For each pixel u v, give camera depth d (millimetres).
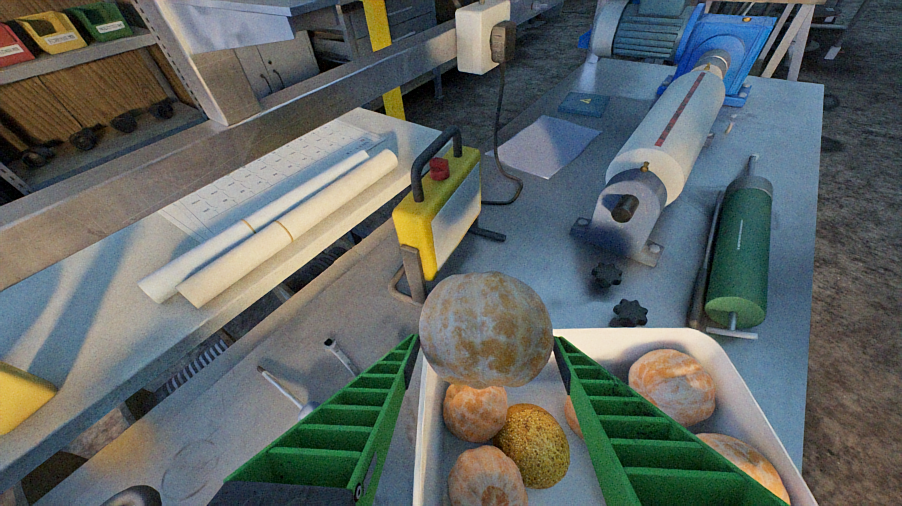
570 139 750
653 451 98
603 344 326
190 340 451
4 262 236
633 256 492
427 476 260
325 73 401
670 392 281
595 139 743
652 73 972
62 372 419
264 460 100
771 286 446
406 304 473
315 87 370
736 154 660
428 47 473
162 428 381
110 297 502
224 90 299
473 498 262
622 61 1058
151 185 285
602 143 729
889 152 2041
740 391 268
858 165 1979
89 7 1653
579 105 835
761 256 415
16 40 1478
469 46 505
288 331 458
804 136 685
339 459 98
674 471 88
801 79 2831
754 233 439
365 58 430
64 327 469
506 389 379
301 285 955
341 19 2138
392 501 317
